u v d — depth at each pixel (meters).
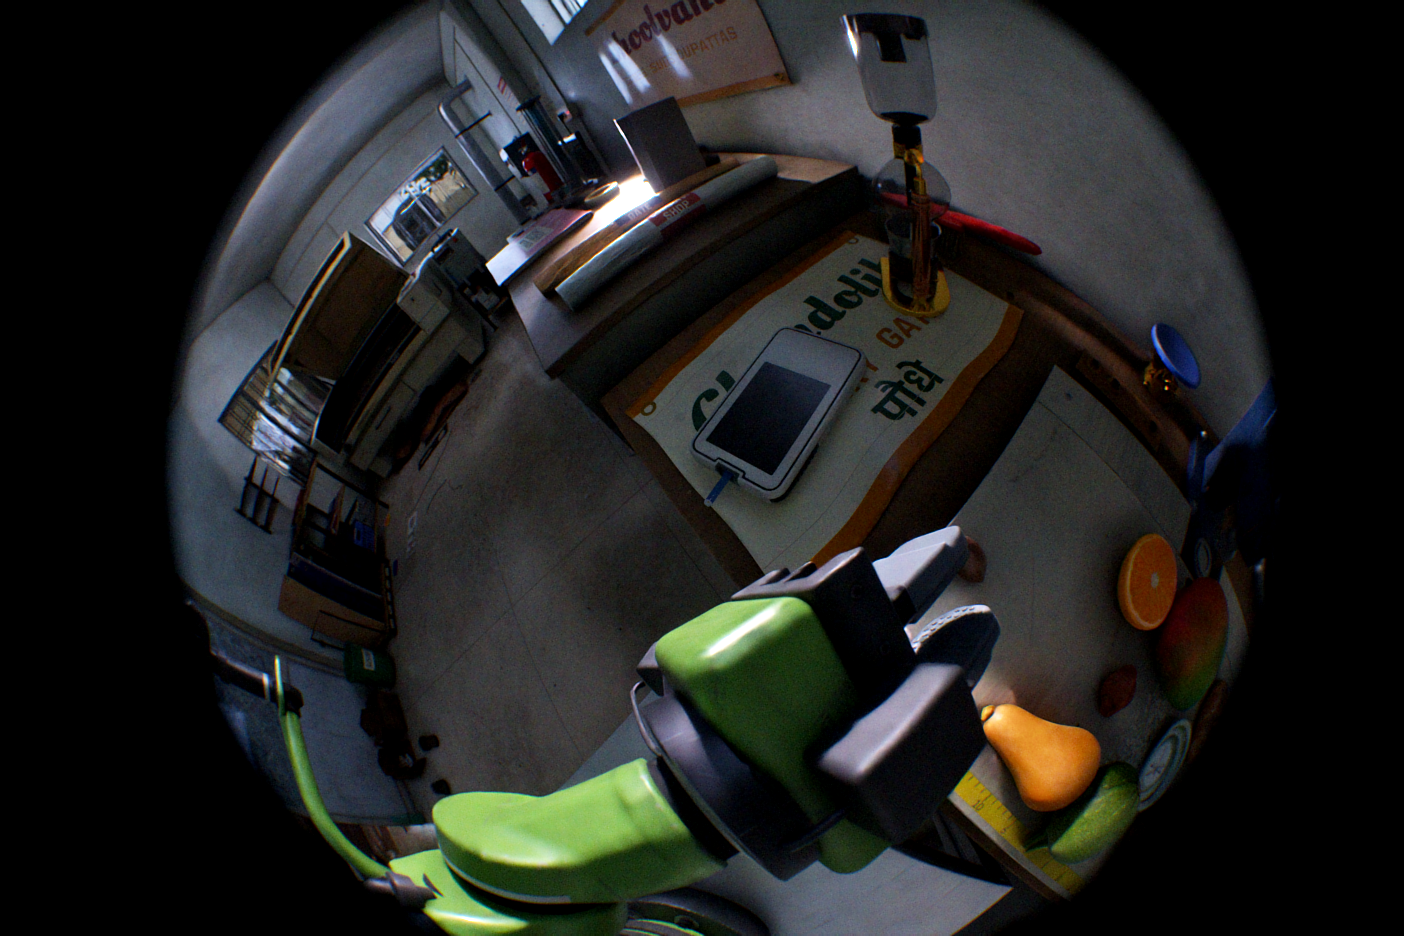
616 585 1.232
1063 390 0.250
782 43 0.324
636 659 1.082
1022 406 0.296
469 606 1.419
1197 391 0.159
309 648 0.952
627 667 1.077
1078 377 0.269
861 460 0.334
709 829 0.054
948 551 0.106
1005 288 0.364
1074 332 0.299
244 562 0.642
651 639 1.101
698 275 0.496
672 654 0.083
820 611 0.078
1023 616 0.193
